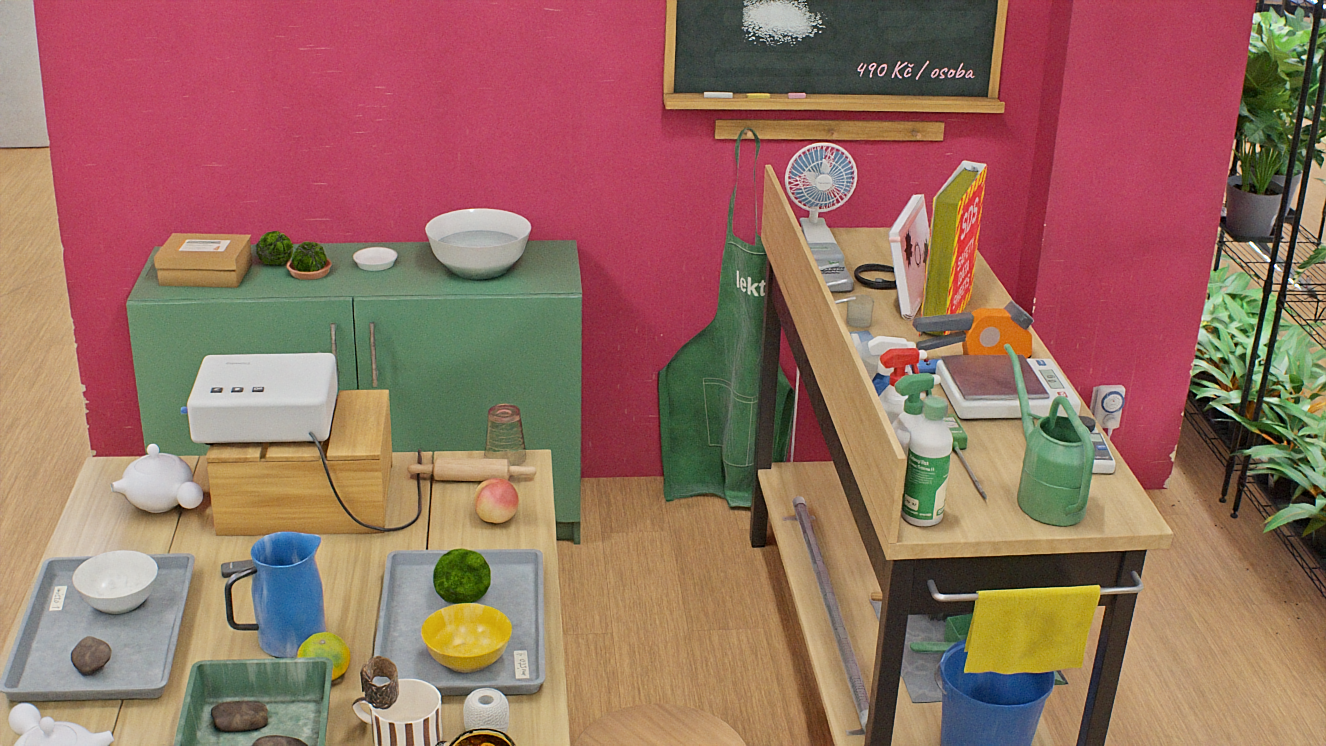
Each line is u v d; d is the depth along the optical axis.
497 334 3.813
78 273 4.003
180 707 2.295
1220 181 4.061
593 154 4.012
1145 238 4.115
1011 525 2.619
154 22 3.730
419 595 2.581
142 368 3.753
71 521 2.736
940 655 3.348
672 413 4.368
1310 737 3.488
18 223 6.042
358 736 2.260
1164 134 3.984
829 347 3.010
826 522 3.821
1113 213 4.072
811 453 4.483
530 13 3.827
